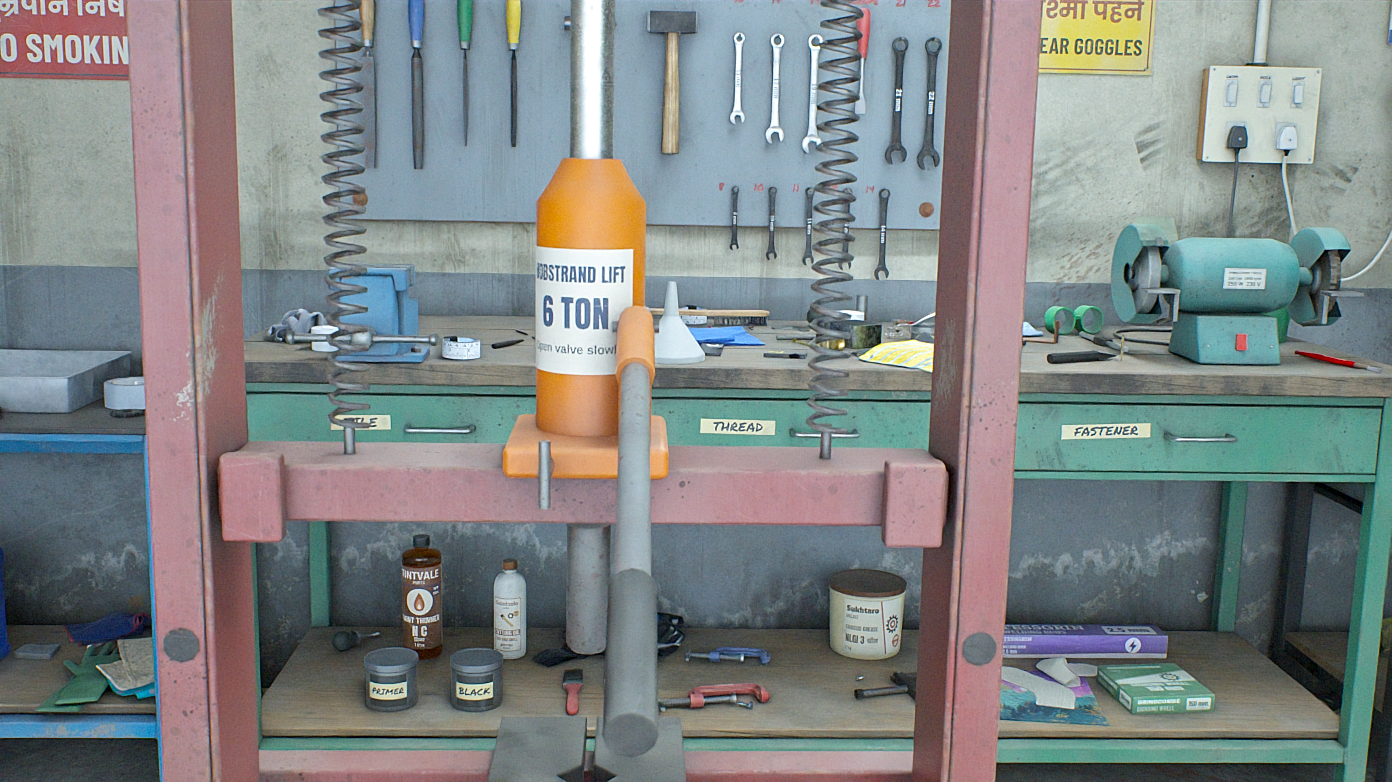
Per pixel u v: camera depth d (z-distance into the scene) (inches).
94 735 99.80
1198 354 97.50
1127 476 95.49
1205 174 118.05
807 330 110.69
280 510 36.46
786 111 114.89
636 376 33.29
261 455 36.24
